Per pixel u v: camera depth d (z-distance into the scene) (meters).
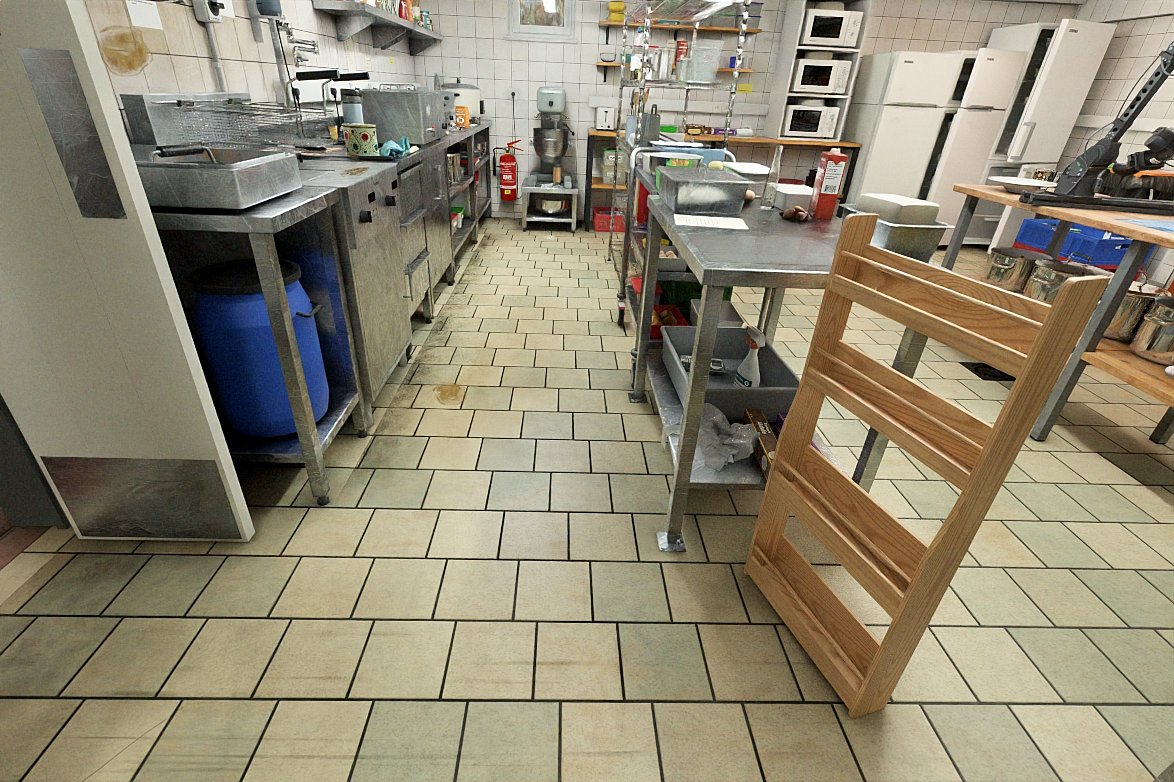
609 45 4.894
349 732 1.133
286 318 1.434
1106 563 1.650
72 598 1.389
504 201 5.523
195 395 1.337
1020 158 4.576
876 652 1.218
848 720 1.198
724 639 1.363
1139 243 1.860
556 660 1.294
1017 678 1.303
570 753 1.115
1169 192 3.874
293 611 1.382
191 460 1.428
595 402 2.370
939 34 4.901
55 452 1.410
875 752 1.141
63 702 1.162
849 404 1.130
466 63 4.939
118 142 1.075
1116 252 3.426
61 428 1.375
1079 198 2.156
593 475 1.921
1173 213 2.110
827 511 1.314
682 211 1.755
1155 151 2.114
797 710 1.213
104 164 1.081
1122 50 4.510
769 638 1.371
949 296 0.962
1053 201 2.186
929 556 0.965
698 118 5.192
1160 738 1.193
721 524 1.729
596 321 3.200
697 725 1.175
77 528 1.534
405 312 2.450
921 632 1.098
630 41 4.882
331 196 1.622
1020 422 0.847
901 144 4.737
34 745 1.086
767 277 1.217
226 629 1.330
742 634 1.378
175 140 1.690
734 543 1.658
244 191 1.294
